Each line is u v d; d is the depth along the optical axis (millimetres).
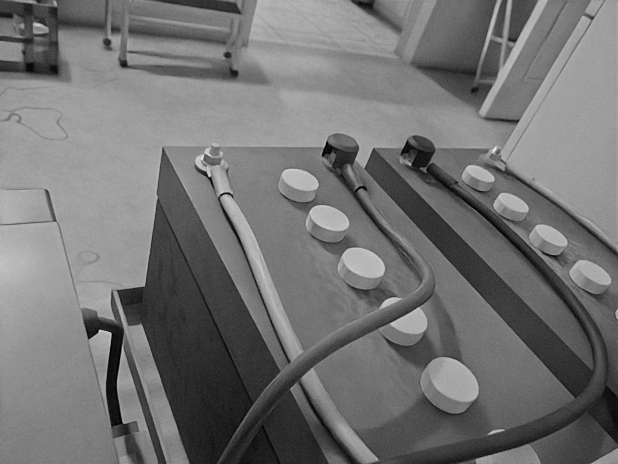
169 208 393
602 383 315
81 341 253
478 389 294
